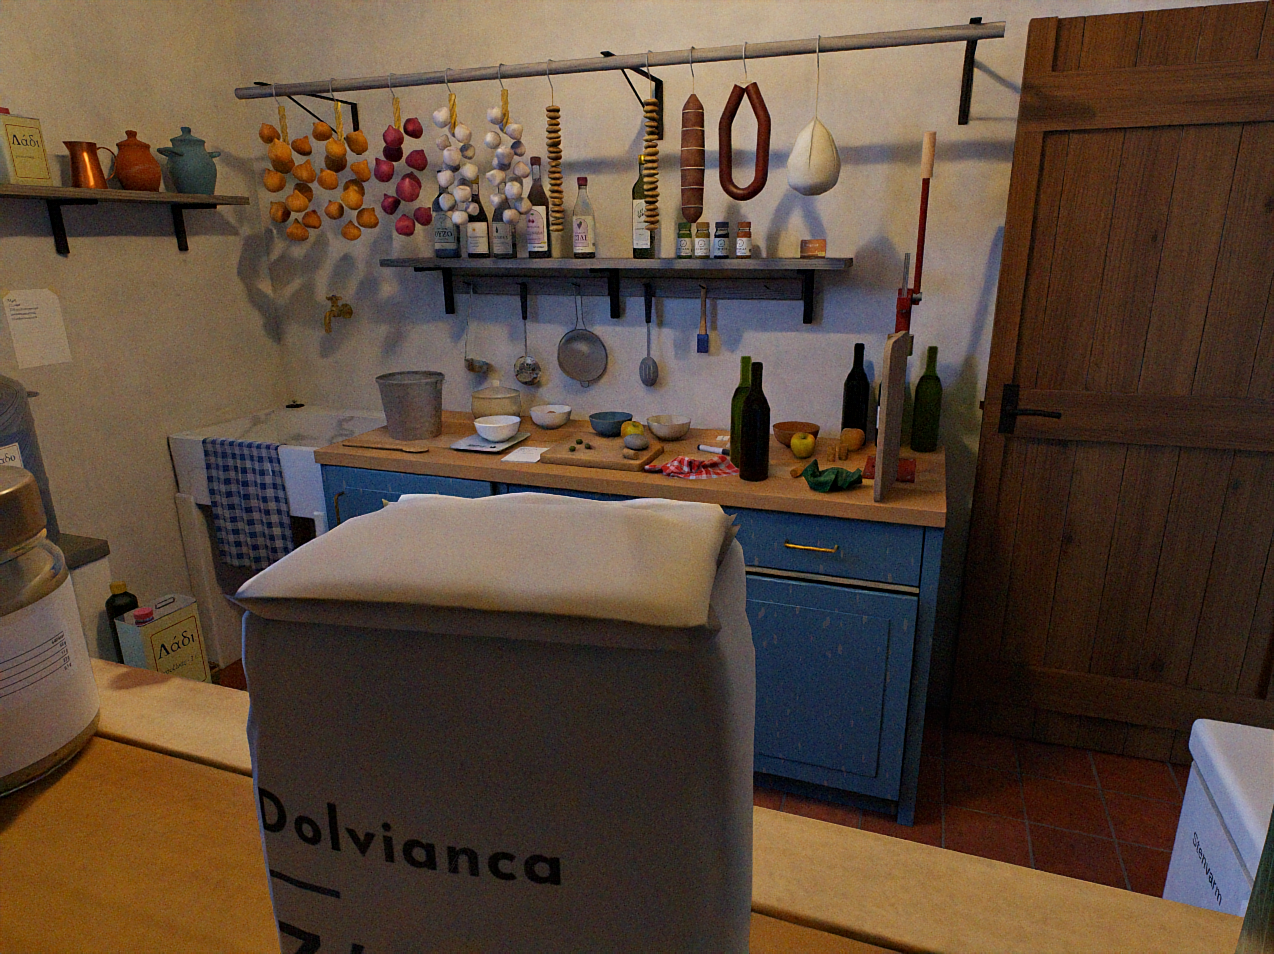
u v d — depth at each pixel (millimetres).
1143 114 1884
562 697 121
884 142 2194
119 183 2436
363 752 127
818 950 229
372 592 121
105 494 2480
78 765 314
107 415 2464
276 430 3059
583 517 149
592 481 2087
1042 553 2250
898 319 2051
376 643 126
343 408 3052
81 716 317
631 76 2370
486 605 118
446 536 143
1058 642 2306
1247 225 1899
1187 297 1975
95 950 232
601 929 125
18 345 2205
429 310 2823
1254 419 1989
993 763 2324
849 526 1908
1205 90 1837
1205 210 1915
